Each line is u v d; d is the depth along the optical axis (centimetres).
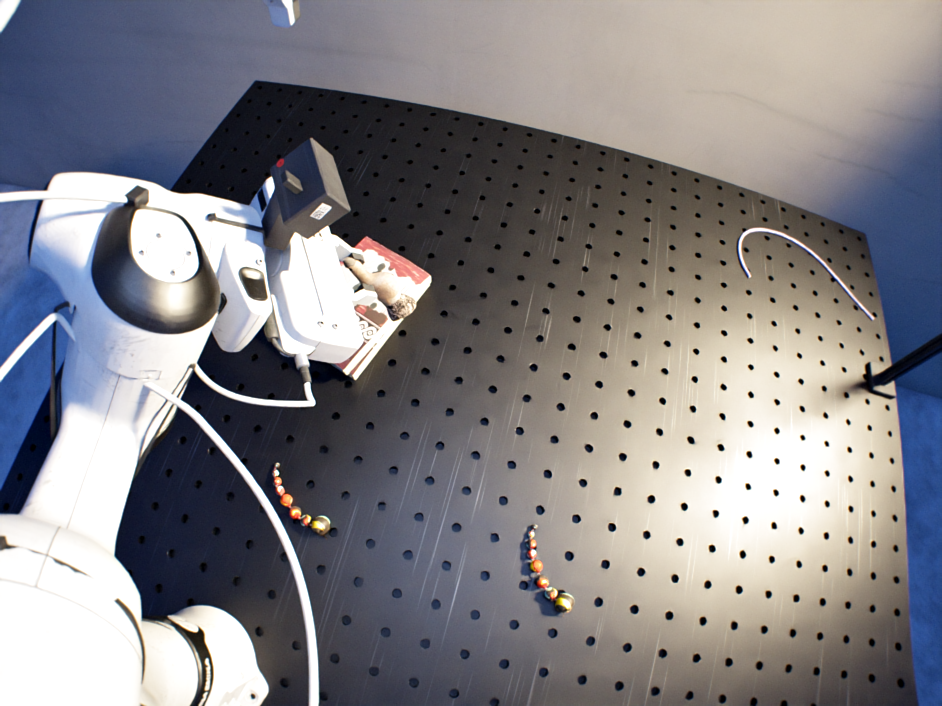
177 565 60.2
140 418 33.1
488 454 69.6
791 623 59.7
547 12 87.4
